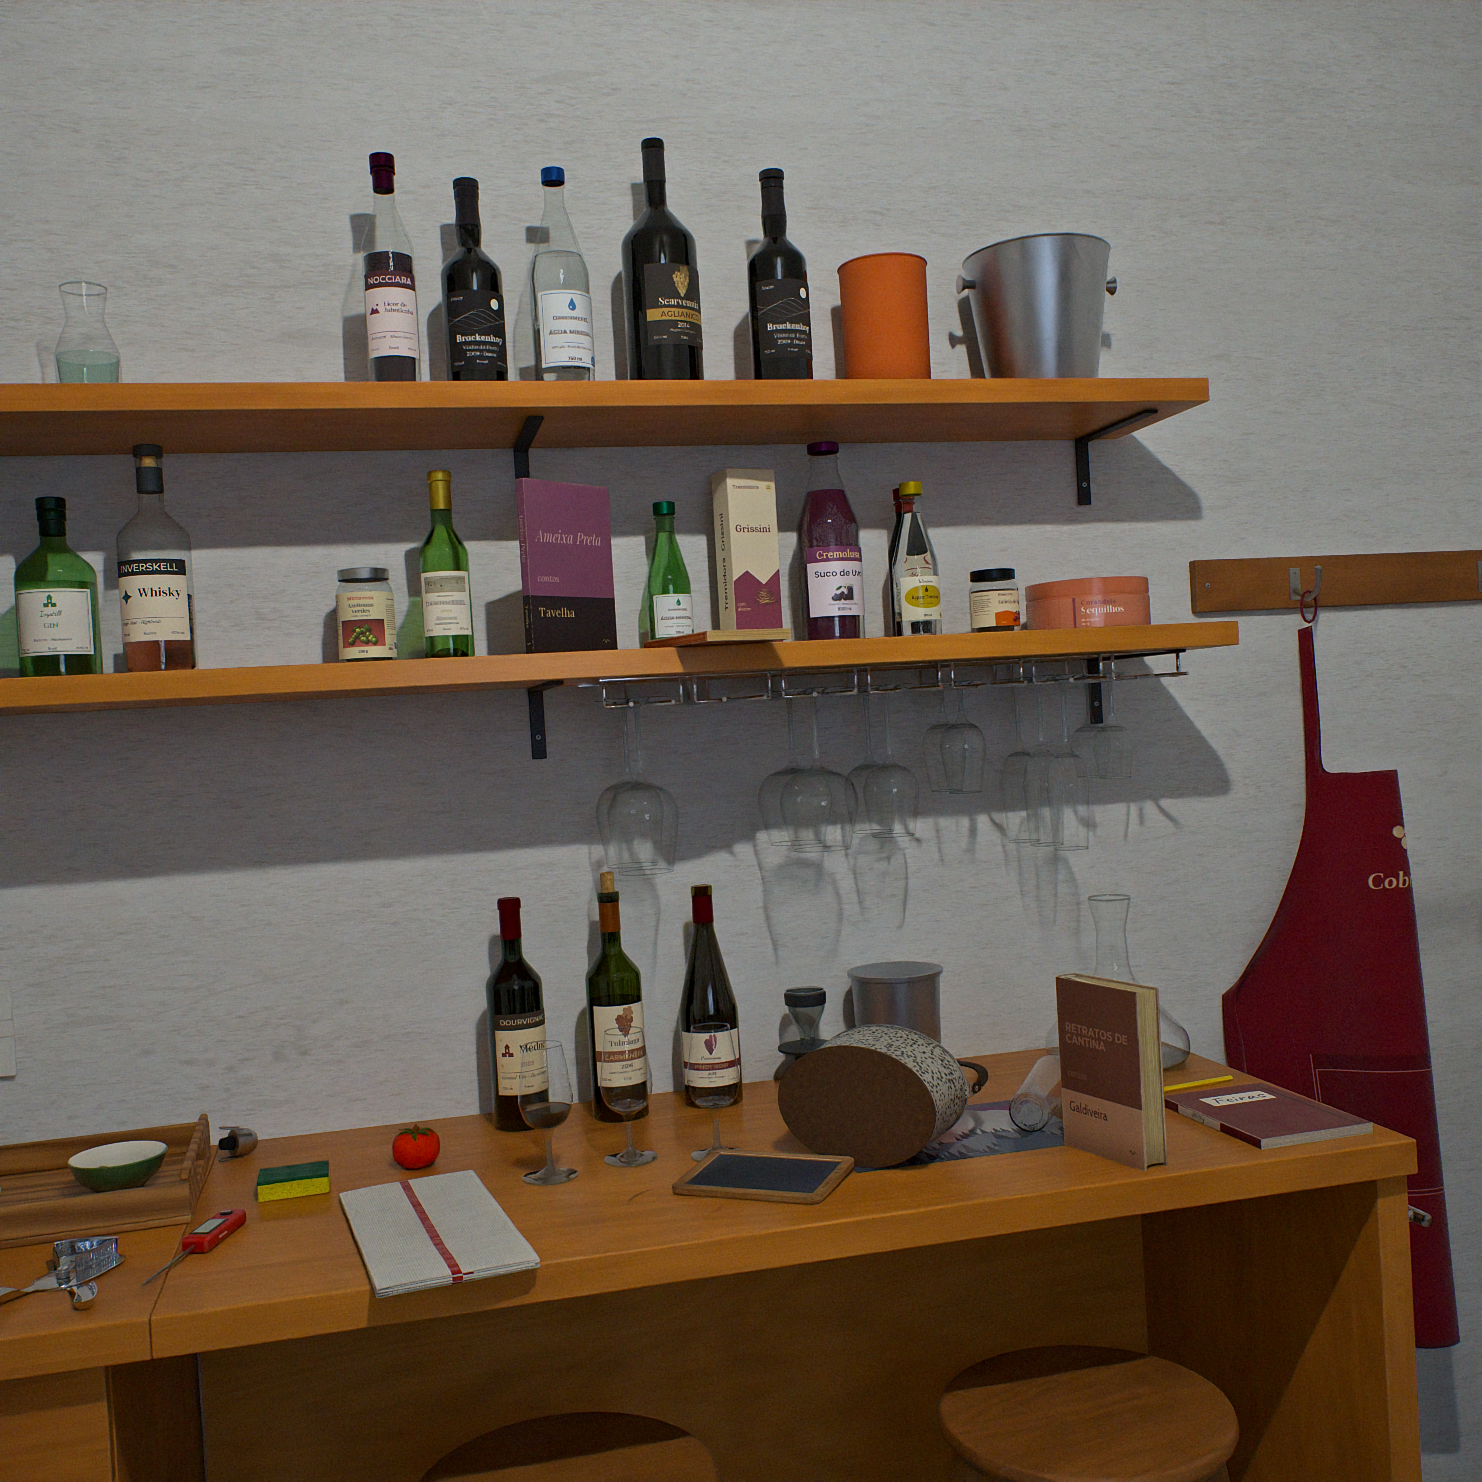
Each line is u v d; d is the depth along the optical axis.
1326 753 2.321
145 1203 1.610
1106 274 2.033
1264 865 2.296
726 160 2.096
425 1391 1.986
